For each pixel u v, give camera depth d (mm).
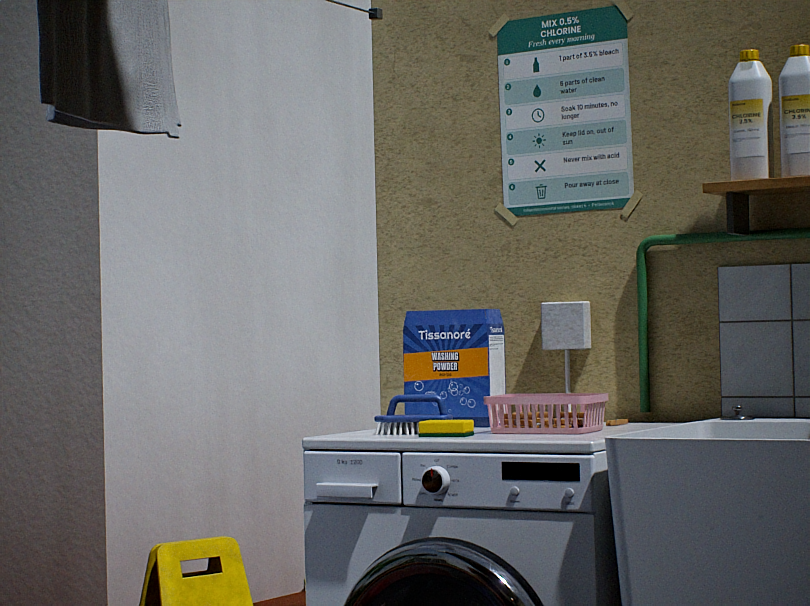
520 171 3625
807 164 3211
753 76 3264
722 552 2757
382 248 3797
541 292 3601
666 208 3462
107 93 2873
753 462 2722
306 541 3205
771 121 3278
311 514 3199
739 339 3376
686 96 3441
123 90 2908
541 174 3600
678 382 3448
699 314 3426
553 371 3587
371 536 3133
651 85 3479
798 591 2698
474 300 3681
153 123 2983
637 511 2827
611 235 3522
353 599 3098
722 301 3394
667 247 3460
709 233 3394
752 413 3362
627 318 3504
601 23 3533
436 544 3033
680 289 3446
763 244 3360
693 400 3432
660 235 3449
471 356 3411
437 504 3060
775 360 3339
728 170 3396
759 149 3257
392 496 3107
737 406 3289
